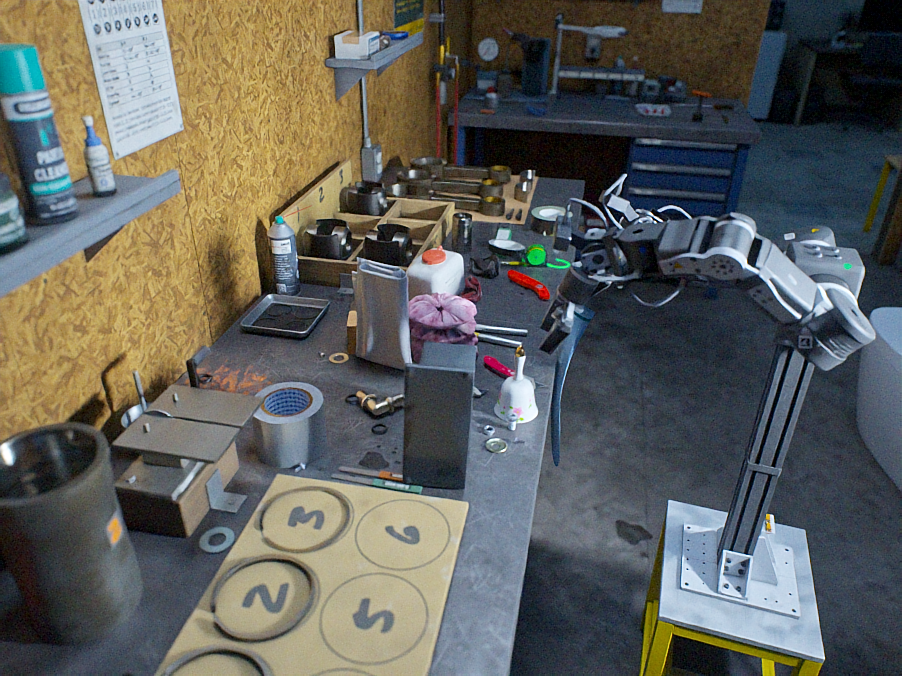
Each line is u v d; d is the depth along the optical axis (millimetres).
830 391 3040
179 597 984
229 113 1540
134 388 1320
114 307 1236
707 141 3369
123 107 1194
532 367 1509
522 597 2083
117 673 884
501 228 2123
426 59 3143
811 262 1175
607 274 1189
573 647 1944
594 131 3457
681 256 1057
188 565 1034
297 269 1759
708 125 3396
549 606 2060
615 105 3759
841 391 3041
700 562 1587
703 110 3677
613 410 2902
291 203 1912
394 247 1777
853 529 2340
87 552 867
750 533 1500
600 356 3267
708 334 3457
